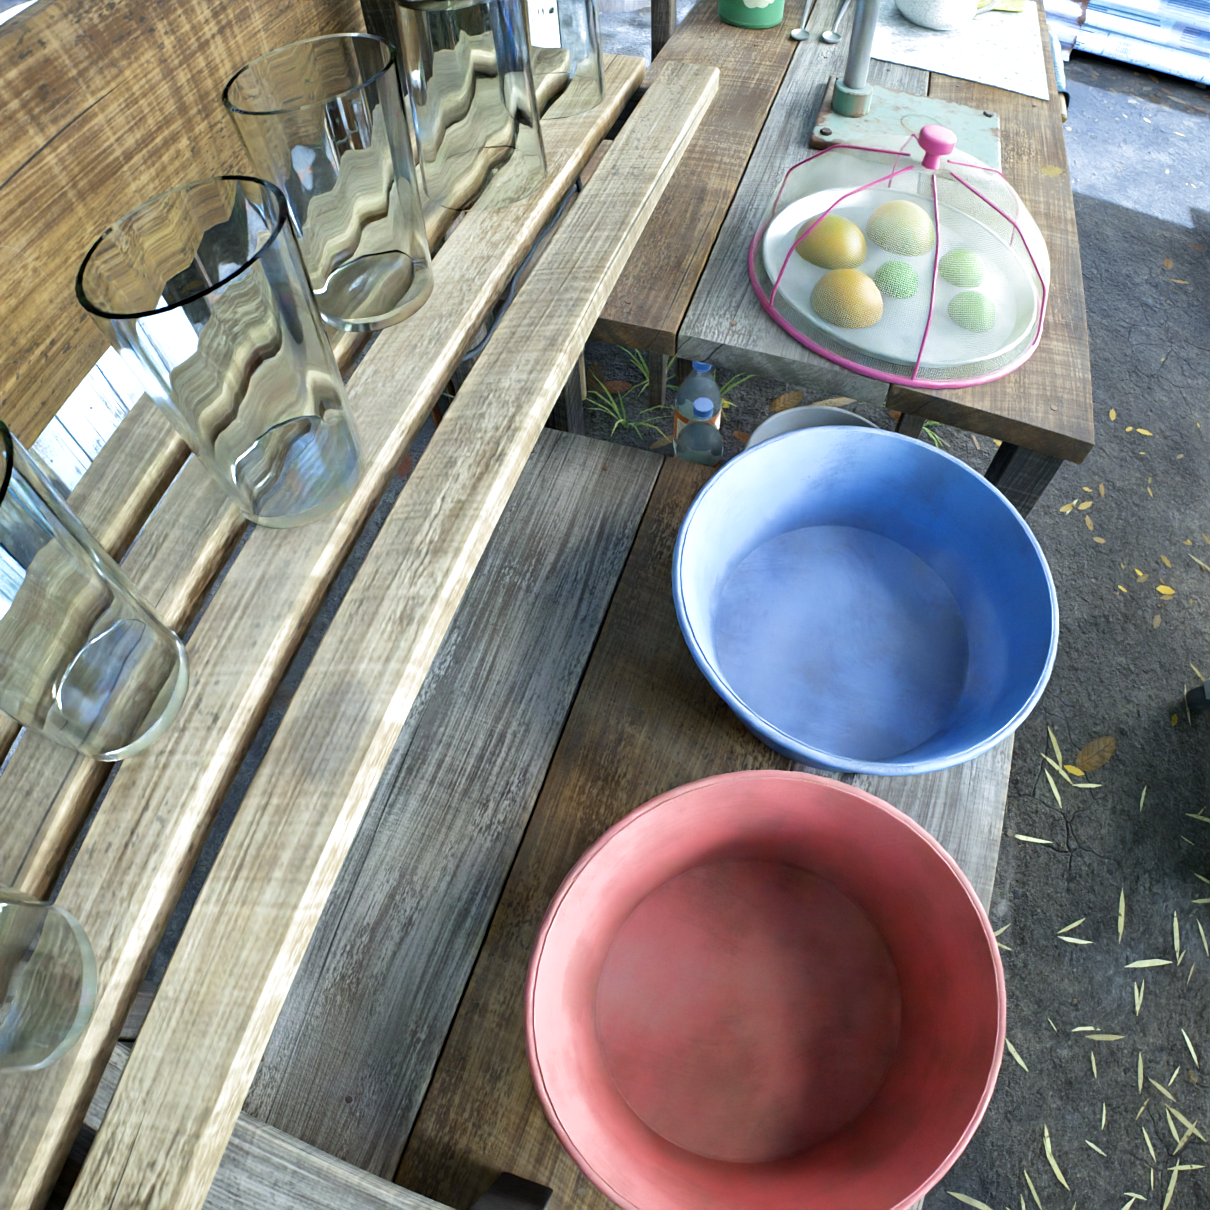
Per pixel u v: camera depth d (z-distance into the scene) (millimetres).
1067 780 1339
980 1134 1074
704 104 449
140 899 233
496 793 670
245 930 229
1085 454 648
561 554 777
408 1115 550
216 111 402
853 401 1765
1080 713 1397
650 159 405
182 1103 204
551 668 722
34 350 344
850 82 833
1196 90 2600
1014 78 957
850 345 680
